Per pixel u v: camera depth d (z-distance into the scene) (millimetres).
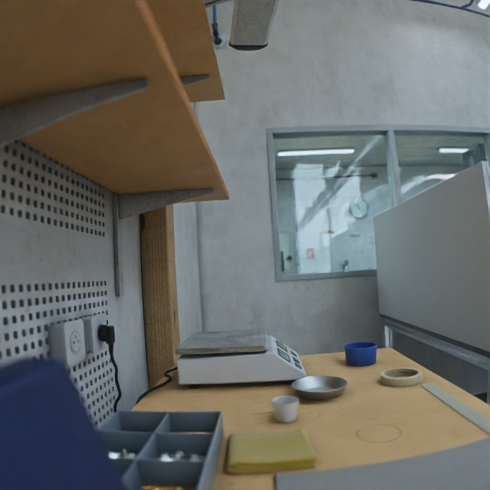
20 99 426
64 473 182
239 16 1004
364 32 2539
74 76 398
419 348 2388
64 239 755
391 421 597
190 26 823
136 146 666
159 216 1278
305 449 504
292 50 2546
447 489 344
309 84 2525
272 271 2454
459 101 2483
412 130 2480
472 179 1129
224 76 2549
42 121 429
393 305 2031
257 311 2442
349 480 416
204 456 500
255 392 835
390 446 503
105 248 975
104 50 355
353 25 2546
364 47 2531
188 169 845
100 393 862
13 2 239
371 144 5734
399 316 1936
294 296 2440
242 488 428
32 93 418
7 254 553
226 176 2503
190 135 634
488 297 1066
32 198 635
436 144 5709
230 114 2529
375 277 2429
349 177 6997
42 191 678
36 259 642
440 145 5756
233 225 2481
